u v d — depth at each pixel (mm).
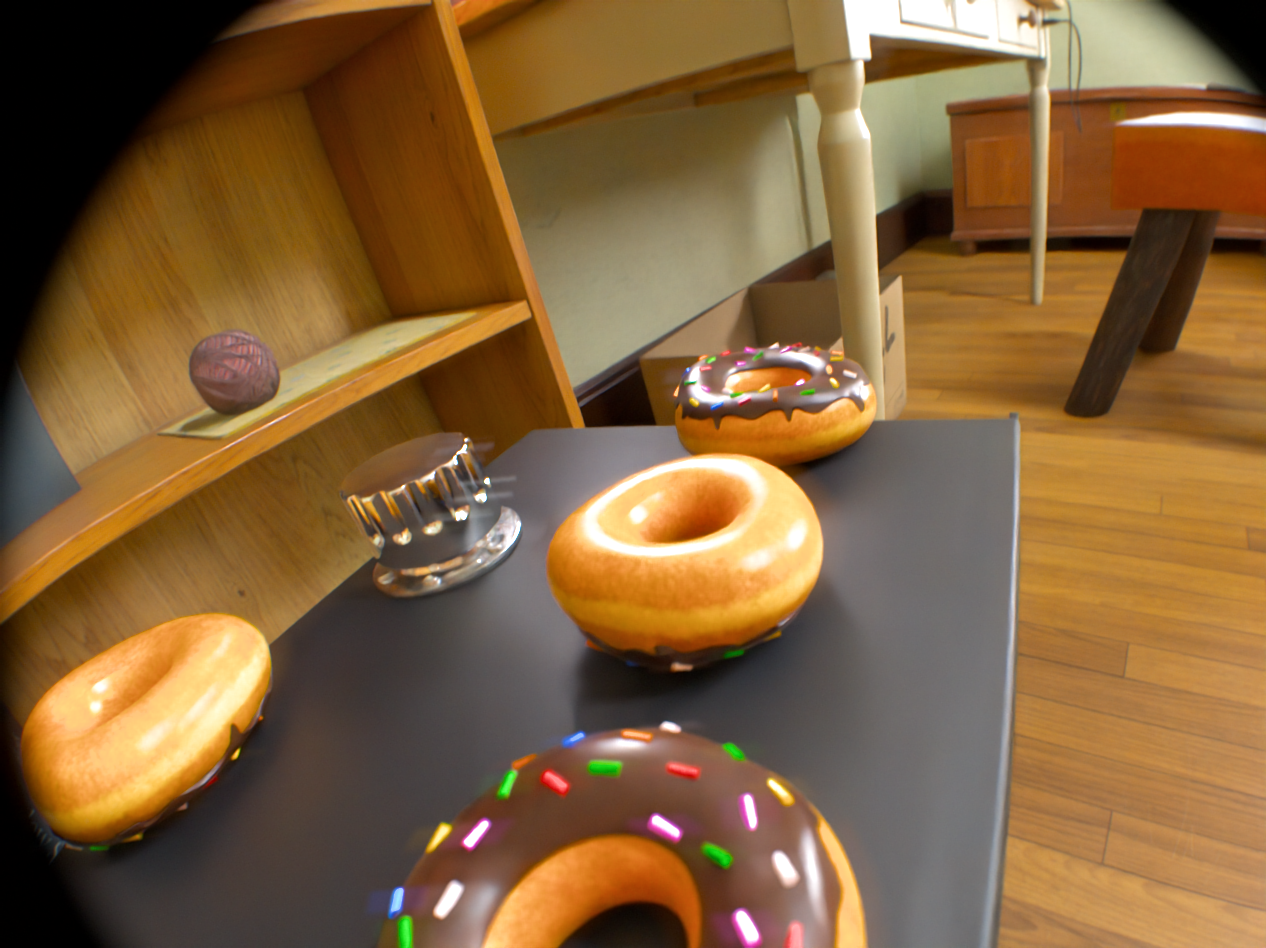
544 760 131
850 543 243
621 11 565
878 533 245
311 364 663
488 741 195
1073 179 1900
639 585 181
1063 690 638
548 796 124
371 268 795
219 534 702
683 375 326
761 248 1633
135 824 170
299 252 715
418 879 118
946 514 246
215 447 470
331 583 832
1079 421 1086
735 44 536
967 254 2234
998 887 131
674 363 980
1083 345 1364
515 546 293
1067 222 1987
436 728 205
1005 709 167
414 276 760
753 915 101
